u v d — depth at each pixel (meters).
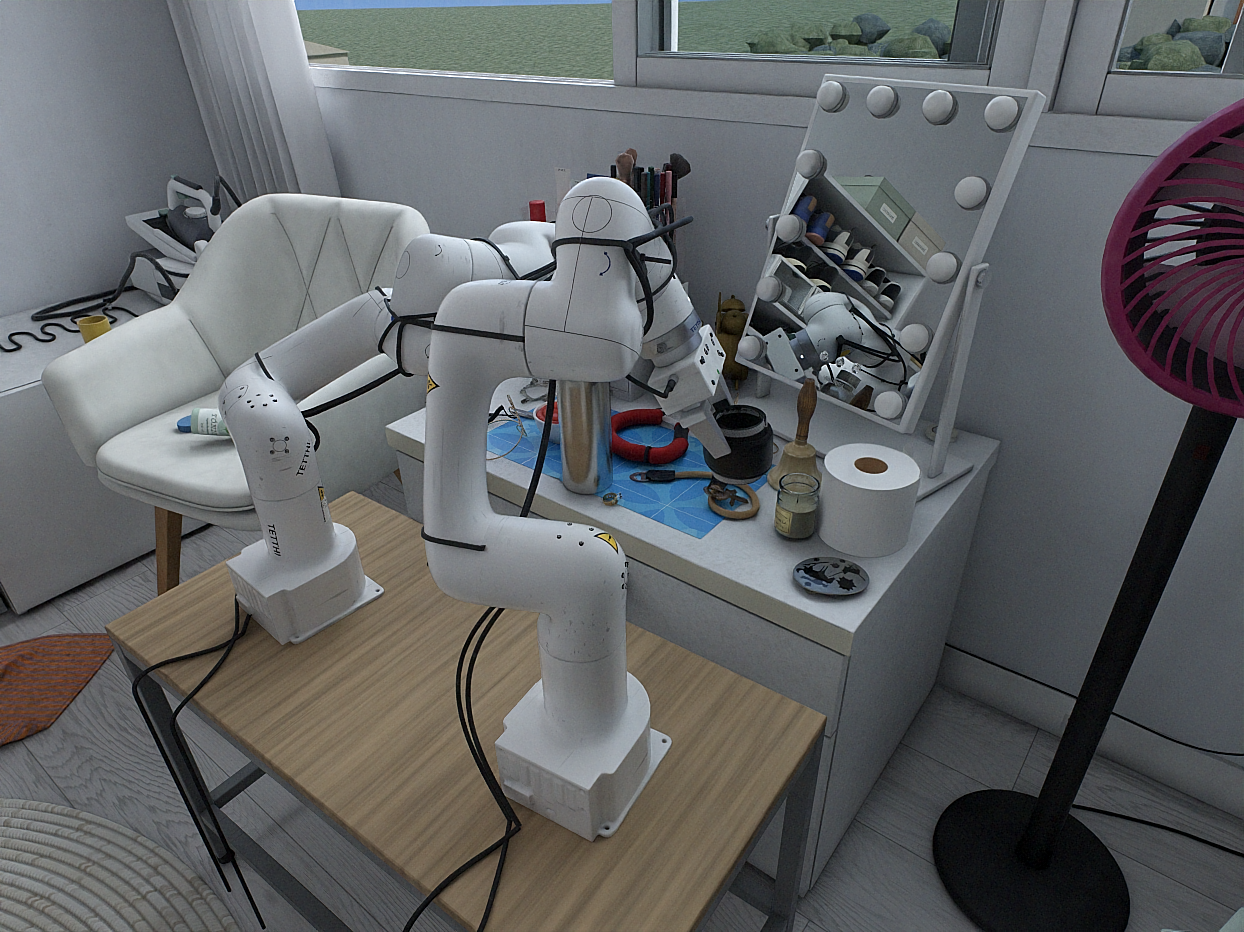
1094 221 1.063
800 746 0.819
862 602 0.923
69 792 1.365
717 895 0.702
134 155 2.112
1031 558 1.321
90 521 1.793
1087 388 1.156
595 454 1.096
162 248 1.973
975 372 1.247
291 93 1.887
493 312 0.630
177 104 2.154
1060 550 1.284
